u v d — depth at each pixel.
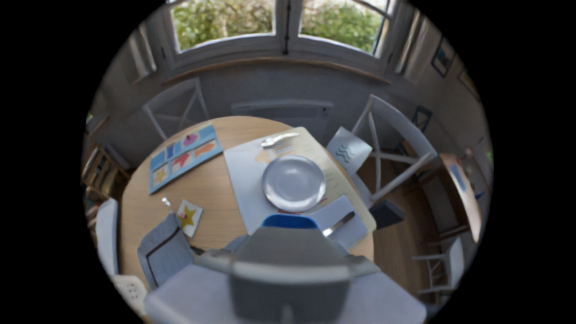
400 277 0.637
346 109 0.939
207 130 0.406
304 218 0.133
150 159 0.331
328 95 0.825
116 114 0.417
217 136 0.403
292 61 0.554
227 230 0.244
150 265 0.149
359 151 0.586
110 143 0.565
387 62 0.543
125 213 0.200
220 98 0.730
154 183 0.277
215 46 0.439
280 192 0.292
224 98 0.738
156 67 0.376
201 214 0.253
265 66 0.611
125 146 0.714
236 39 0.439
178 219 0.233
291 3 0.289
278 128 0.437
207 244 0.220
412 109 0.895
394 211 0.679
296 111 0.842
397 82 0.674
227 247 0.076
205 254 0.051
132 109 0.492
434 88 0.608
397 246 0.816
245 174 0.321
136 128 0.640
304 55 0.574
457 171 0.427
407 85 0.676
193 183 0.298
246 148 0.371
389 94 0.786
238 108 0.751
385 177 1.257
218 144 0.368
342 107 0.921
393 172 1.310
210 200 0.278
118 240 0.142
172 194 0.272
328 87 0.769
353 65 0.618
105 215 0.142
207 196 0.283
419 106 0.664
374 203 1.072
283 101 0.782
